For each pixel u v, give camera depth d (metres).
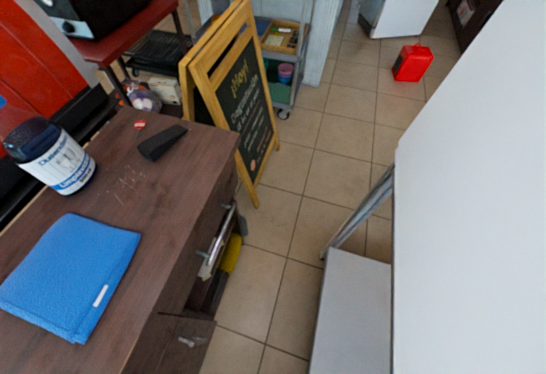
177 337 0.546
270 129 1.414
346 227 0.831
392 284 0.408
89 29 0.888
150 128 0.561
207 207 0.469
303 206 1.391
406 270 0.347
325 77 2.089
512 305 0.185
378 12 2.213
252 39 1.030
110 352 0.325
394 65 2.045
